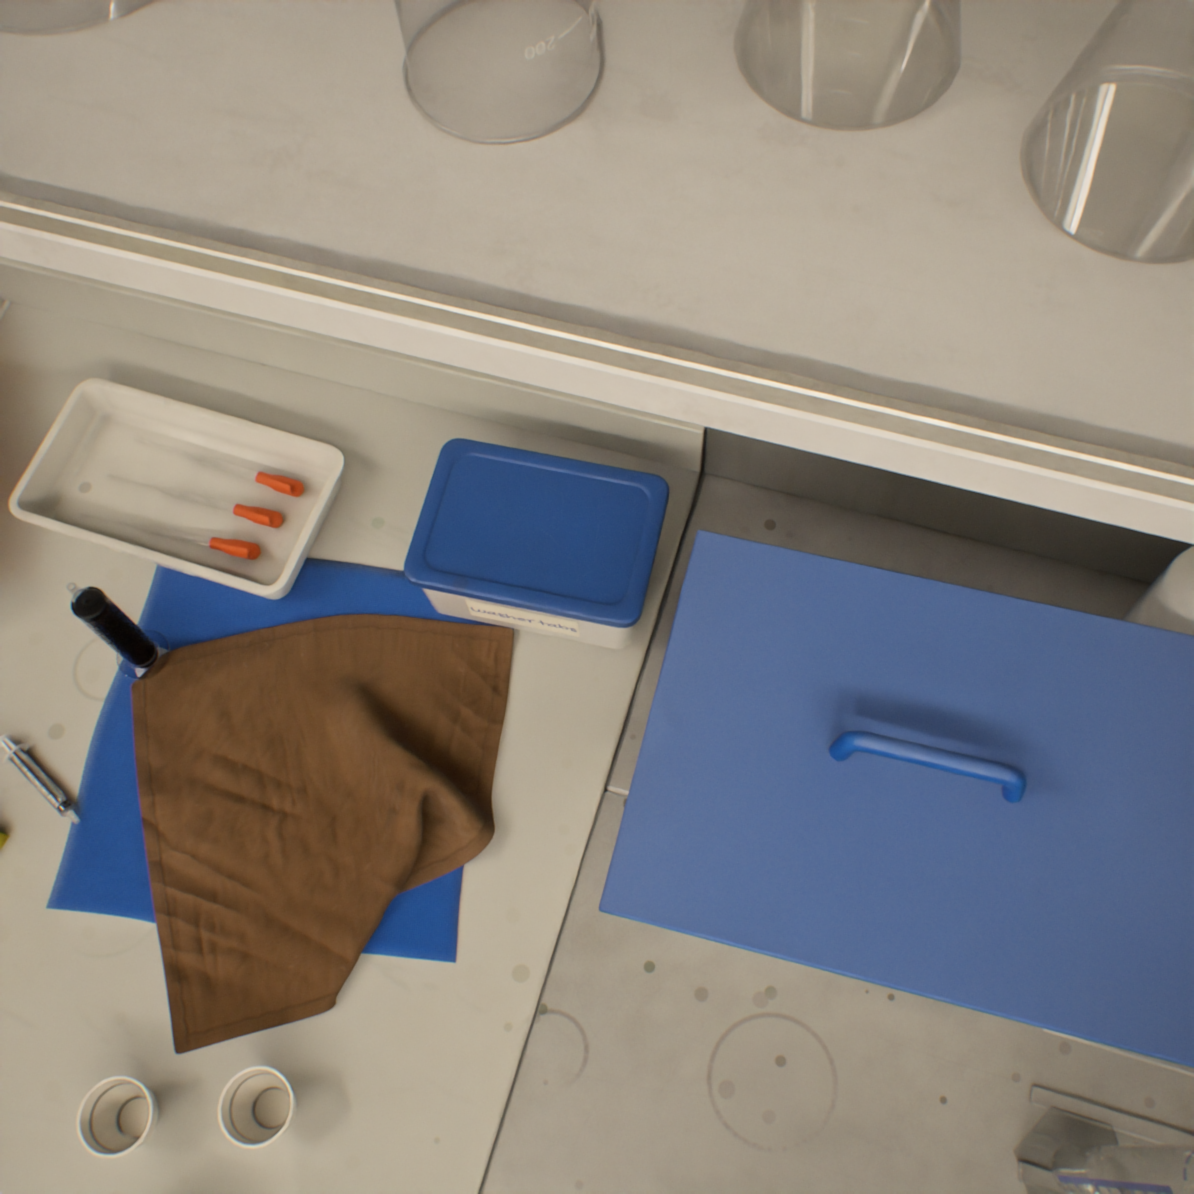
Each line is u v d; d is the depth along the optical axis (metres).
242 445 0.975
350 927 0.824
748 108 0.453
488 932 0.829
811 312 0.417
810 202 0.435
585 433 0.959
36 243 0.448
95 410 0.990
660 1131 0.777
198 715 0.895
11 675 0.915
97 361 1.023
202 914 0.838
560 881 0.841
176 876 0.849
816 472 0.909
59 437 0.960
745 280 0.423
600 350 0.404
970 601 0.764
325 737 0.885
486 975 0.818
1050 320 0.412
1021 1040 0.791
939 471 0.407
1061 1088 0.779
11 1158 0.785
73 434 0.973
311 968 0.820
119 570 0.946
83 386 0.972
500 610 0.874
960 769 0.689
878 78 0.457
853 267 0.423
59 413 1.004
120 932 0.838
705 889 0.702
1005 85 0.453
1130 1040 0.660
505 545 0.861
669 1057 0.794
